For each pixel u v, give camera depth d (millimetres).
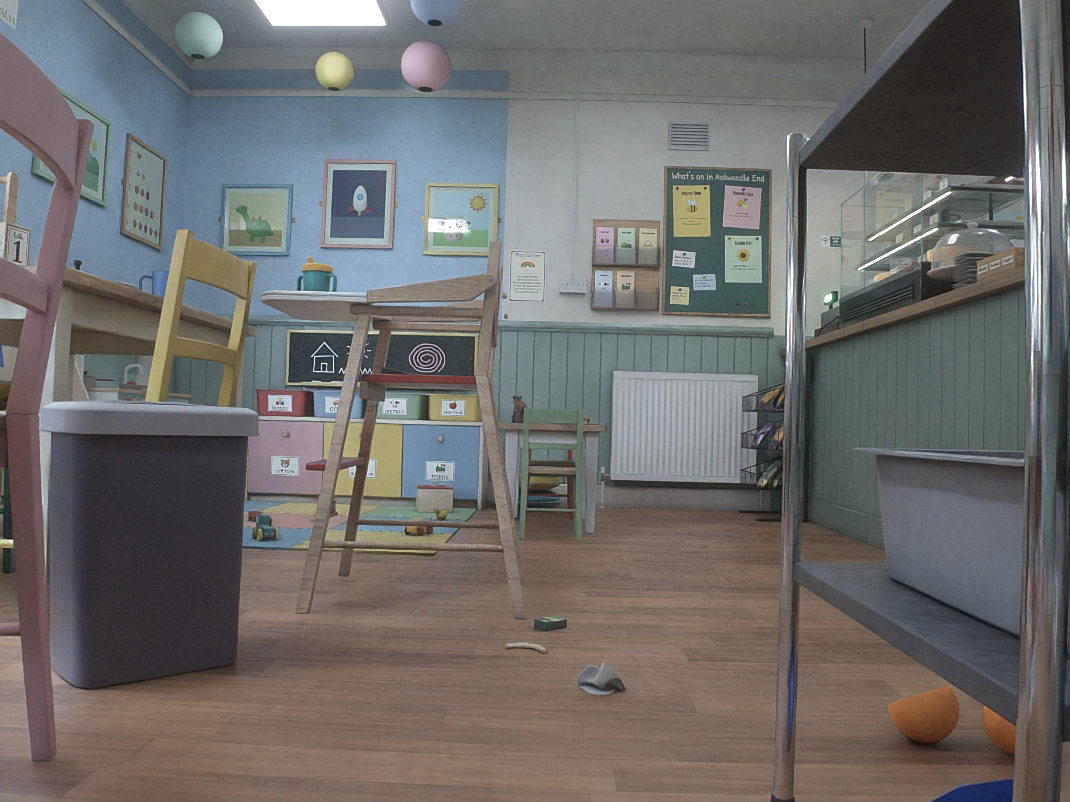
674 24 4370
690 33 4466
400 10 4294
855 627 1925
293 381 4756
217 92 4827
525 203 4786
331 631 1772
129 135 4141
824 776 1078
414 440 4353
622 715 1305
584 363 4750
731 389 4629
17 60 826
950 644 608
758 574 2622
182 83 4704
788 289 1003
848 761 1129
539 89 4808
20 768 1010
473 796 1001
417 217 4795
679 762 1121
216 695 1330
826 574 907
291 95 4825
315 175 4815
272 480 4360
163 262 4608
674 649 1707
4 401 2523
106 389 3557
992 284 2368
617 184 4780
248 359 4786
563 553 2963
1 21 3134
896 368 3165
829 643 1775
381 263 4790
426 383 2070
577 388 4745
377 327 2347
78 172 1062
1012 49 668
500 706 1332
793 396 993
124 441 1357
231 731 1179
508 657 1618
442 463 4345
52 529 1418
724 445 4620
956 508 710
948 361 2728
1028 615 465
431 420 4406
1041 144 468
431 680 1457
